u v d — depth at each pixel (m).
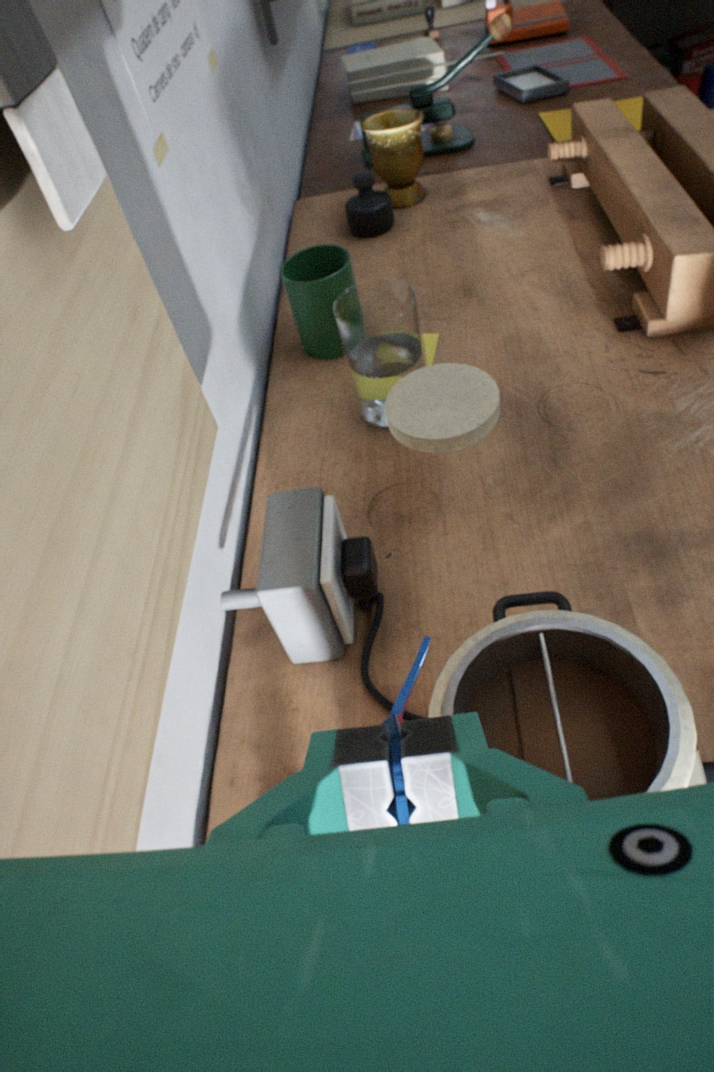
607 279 0.801
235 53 0.862
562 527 0.582
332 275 0.722
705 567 0.532
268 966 0.059
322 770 0.111
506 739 0.381
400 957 0.058
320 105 1.458
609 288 0.789
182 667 0.499
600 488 0.602
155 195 0.548
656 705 0.354
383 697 0.505
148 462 0.420
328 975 0.057
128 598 0.375
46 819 0.278
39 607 0.294
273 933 0.063
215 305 0.676
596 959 0.054
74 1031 0.054
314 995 0.055
